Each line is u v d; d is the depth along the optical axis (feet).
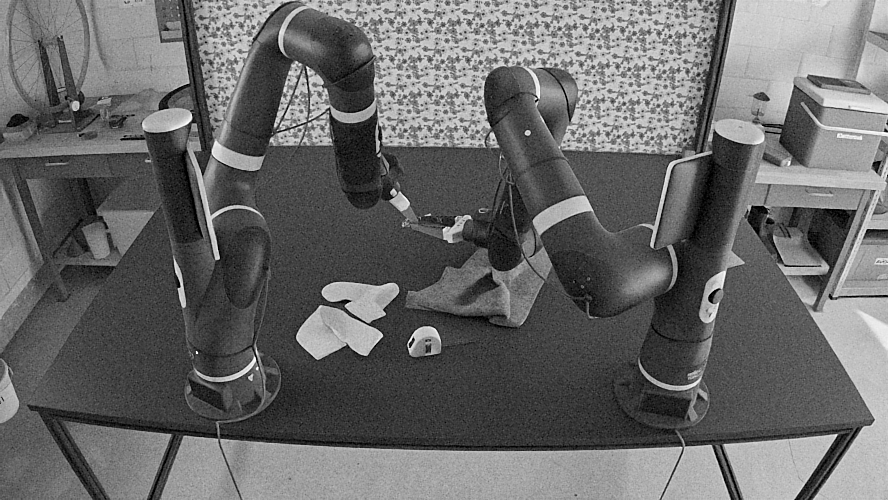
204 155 7.061
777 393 4.042
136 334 4.430
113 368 4.111
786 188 7.946
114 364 4.145
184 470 6.605
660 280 3.391
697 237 3.281
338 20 3.379
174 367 4.165
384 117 7.081
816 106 7.540
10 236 8.236
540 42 6.562
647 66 6.687
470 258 5.364
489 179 6.625
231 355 3.624
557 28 6.468
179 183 3.040
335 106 3.639
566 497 6.516
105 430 6.976
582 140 7.228
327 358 4.318
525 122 3.535
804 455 6.850
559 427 3.836
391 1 6.314
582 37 6.519
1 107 7.805
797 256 9.295
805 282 9.906
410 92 6.907
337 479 6.662
